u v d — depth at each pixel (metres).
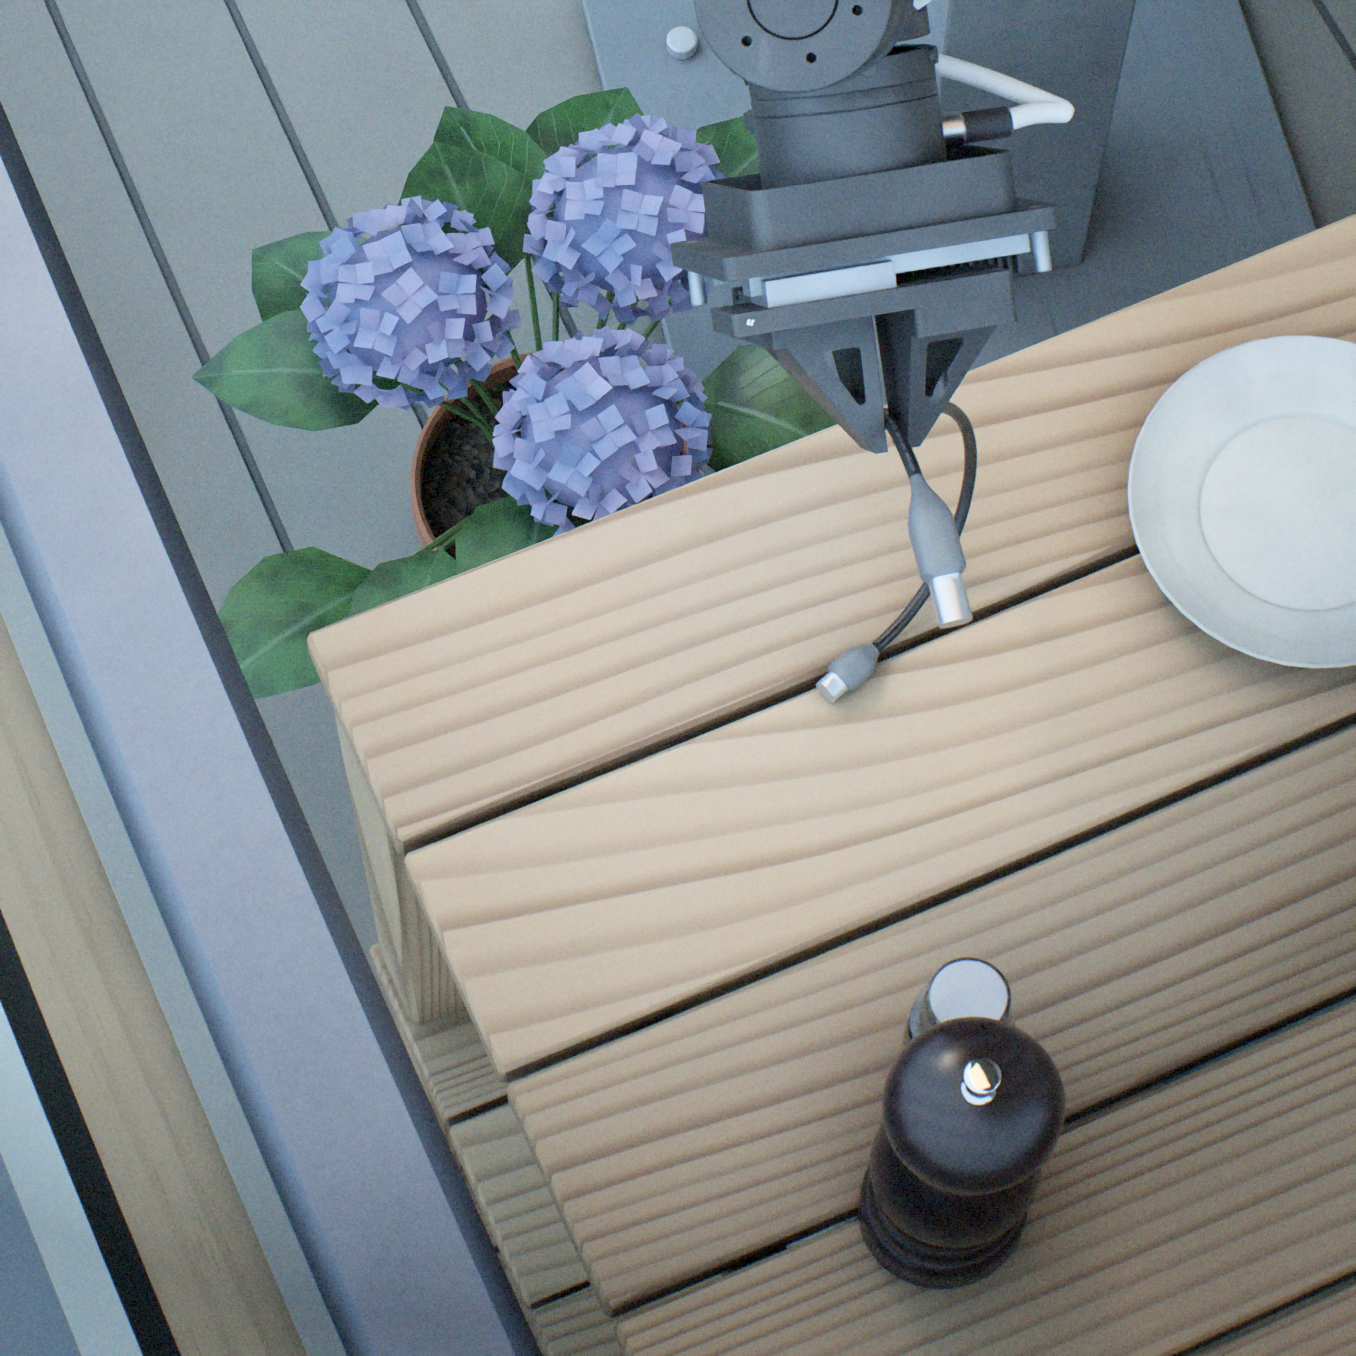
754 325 1.166
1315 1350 1.237
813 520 1.391
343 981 1.164
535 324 2.007
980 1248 1.222
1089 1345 1.241
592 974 1.312
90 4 2.351
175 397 2.221
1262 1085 1.283
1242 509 1.381
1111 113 2.078
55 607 1.230
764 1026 1.300
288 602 1.917
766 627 1.372
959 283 1.177
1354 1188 1.263
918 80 1.185
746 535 1.390
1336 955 1.304
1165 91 2.282
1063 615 1.370
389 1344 1.109
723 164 1.960
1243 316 1.425
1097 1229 1.261
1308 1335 1.239
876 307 1.173
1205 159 2.259
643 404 1.833
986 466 1.399
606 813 1.340
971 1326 1.246
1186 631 1.365
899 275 1.220
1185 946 1.308
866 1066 1.292
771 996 1.306
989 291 1.179
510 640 1.373
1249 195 2.247
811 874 1.326
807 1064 1.293
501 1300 1.117
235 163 2.294
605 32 2.315
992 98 2.037
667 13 2.320
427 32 2.337
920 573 1.162
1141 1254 1.256
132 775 1.199
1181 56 2.294
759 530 1.390
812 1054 1.295
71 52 2.339
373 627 1.377
